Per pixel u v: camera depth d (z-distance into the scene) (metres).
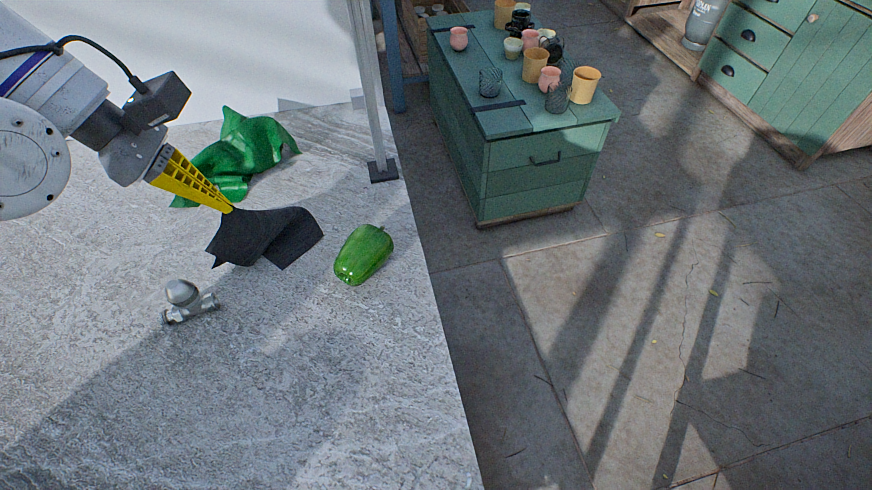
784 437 1.297
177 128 0.951
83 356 0.607
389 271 0.702
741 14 2.167
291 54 0.895
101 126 0.469
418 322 0.642
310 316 0.648
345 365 0.599
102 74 0.835
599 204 1.929
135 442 0.534
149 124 0.466
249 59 0.882
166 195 0.815
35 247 0.734
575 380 1.410
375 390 0.576
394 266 0.708
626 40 2.936
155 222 0.771
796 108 1.996
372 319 0.645
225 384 0.581
